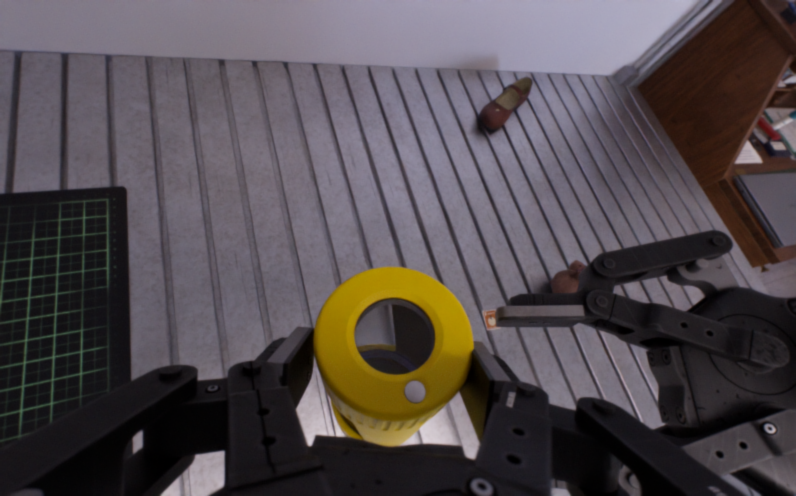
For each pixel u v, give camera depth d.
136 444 0.380
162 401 0.076
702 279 0.155
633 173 0.834
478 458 0.057
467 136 0.717
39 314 0.397
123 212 0.465
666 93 1.056
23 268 0.409
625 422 0.082
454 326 0.128
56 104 0.497
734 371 0.135
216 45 0.585
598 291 0.155
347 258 0.536
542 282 0.628
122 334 0.413
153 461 0.082
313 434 0.433
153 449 0.082
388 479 0.059
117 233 0.453
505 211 0.668
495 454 0.059
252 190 0.533
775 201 0.956
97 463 0.061
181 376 0.085
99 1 0.482
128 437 0.068
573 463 0.086
